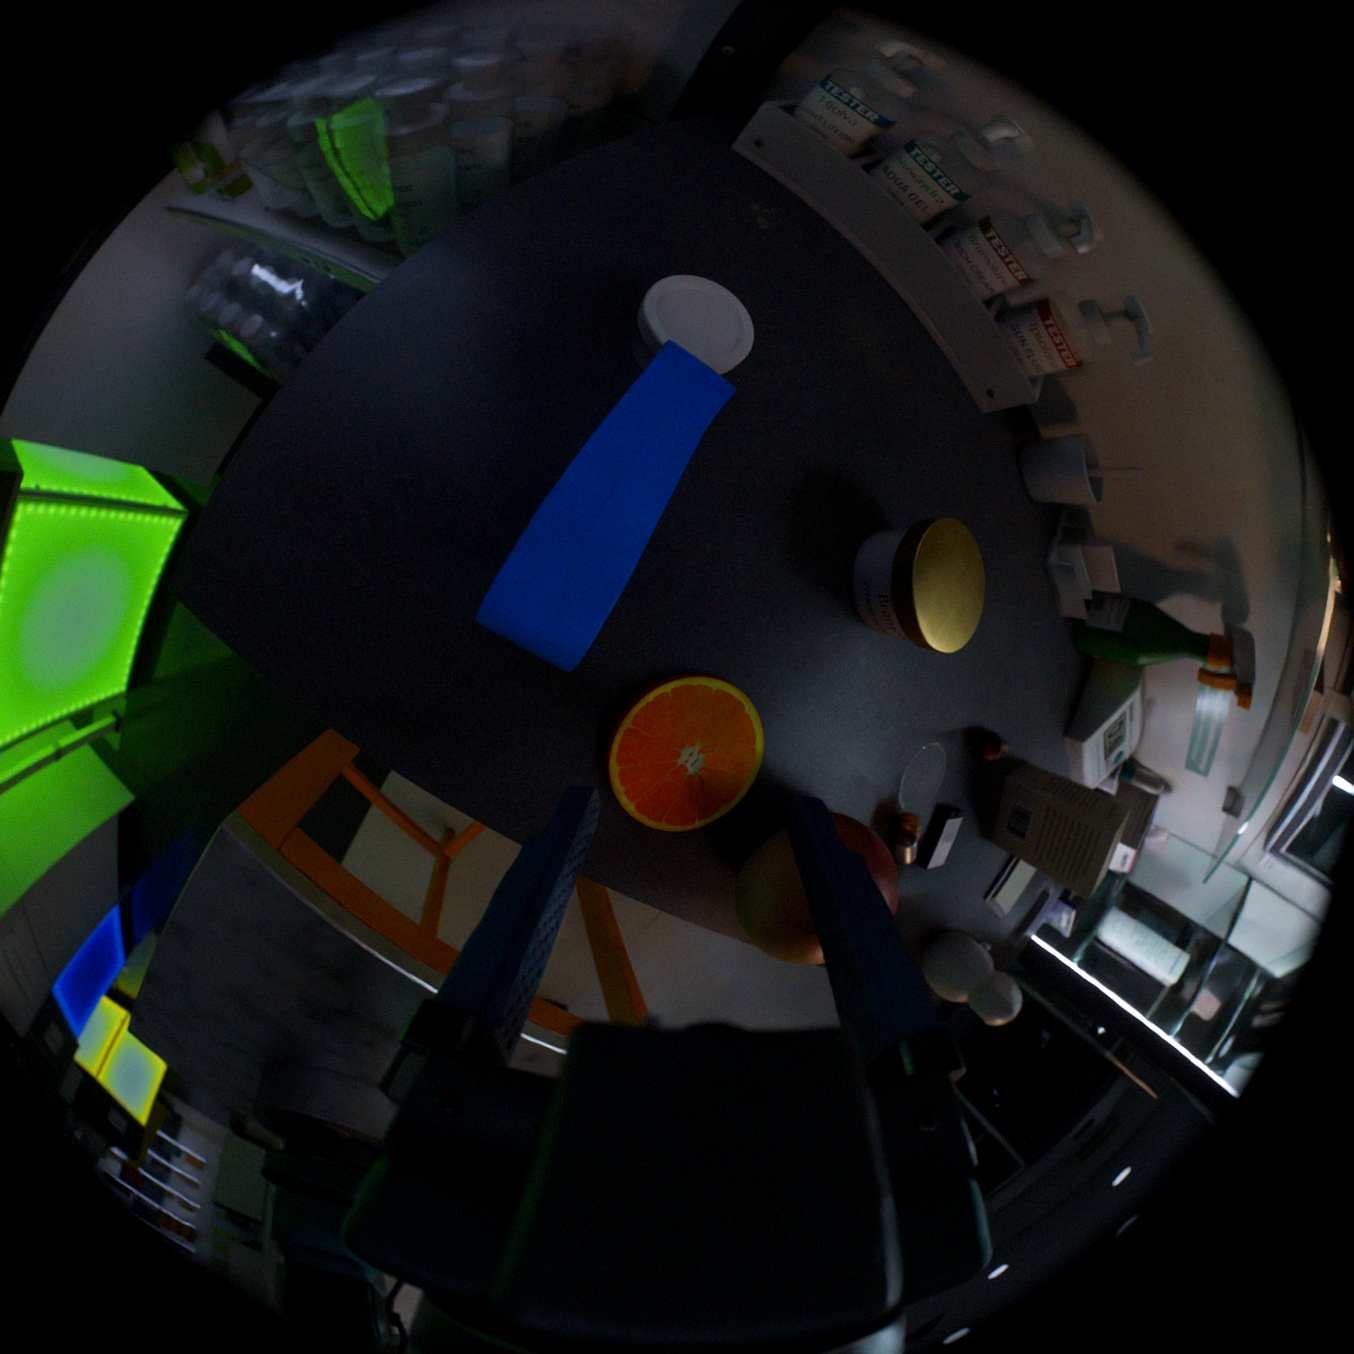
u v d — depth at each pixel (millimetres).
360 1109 166
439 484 142
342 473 130
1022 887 372
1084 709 317
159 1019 132
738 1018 1709
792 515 182
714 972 1549
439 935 1187
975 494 212
